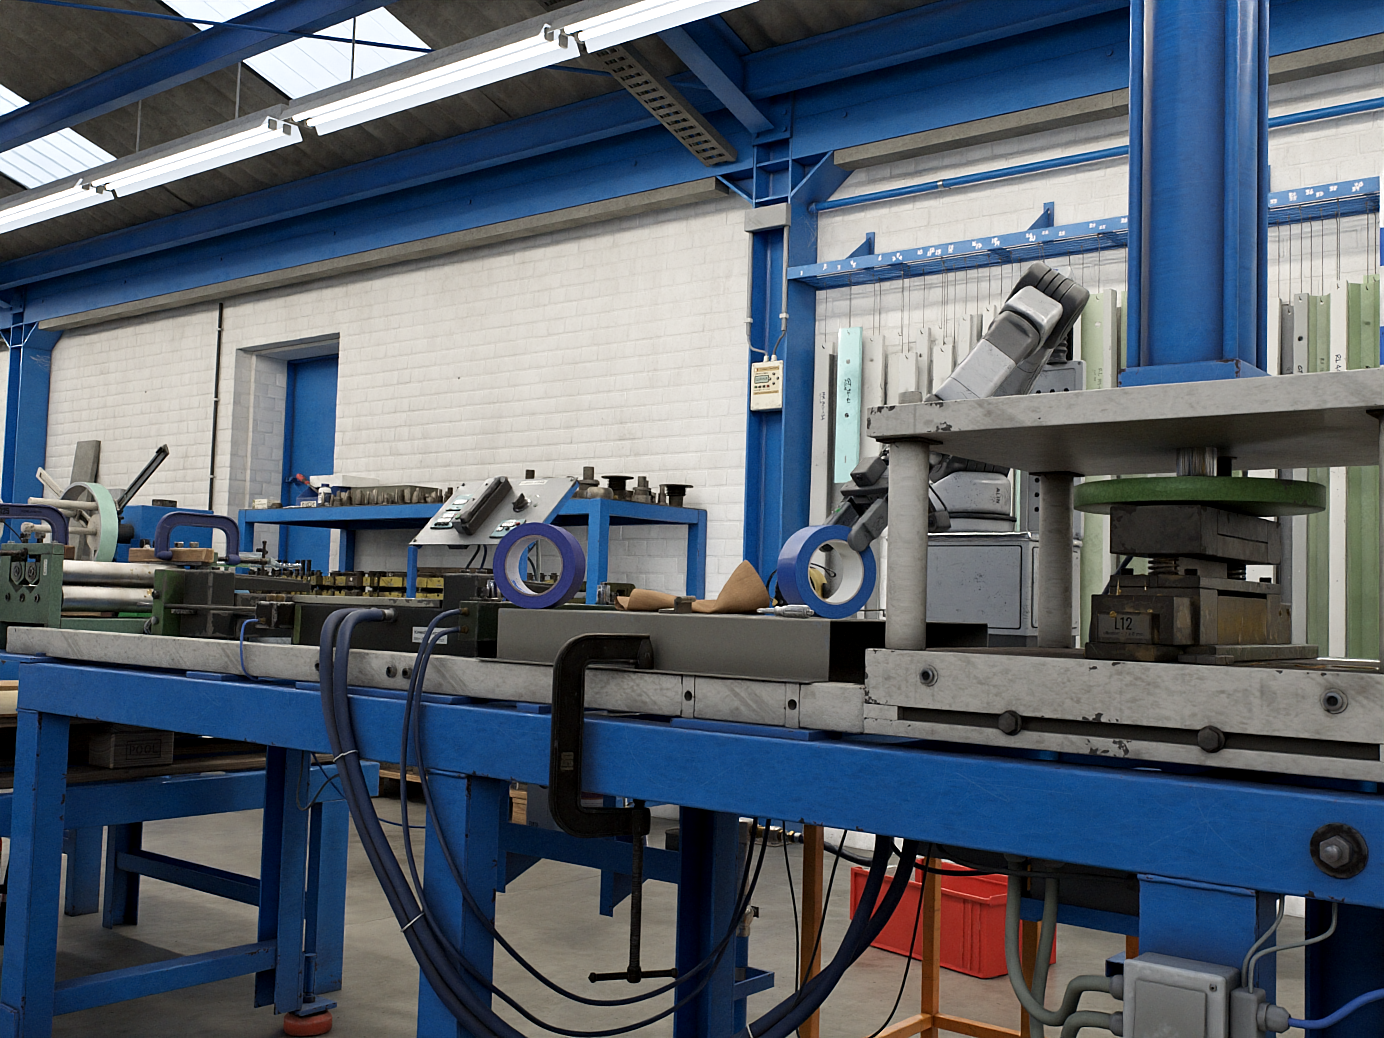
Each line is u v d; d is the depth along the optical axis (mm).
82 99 6856
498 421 6842
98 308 8967
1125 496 1382
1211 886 1177
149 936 3700
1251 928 1158
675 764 1550
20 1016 2433
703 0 4522
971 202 5286
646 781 1575
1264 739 1197
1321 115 4430
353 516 6401
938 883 2525
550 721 1675
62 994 2500
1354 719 1142
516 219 6556
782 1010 1690
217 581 2365
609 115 5923
